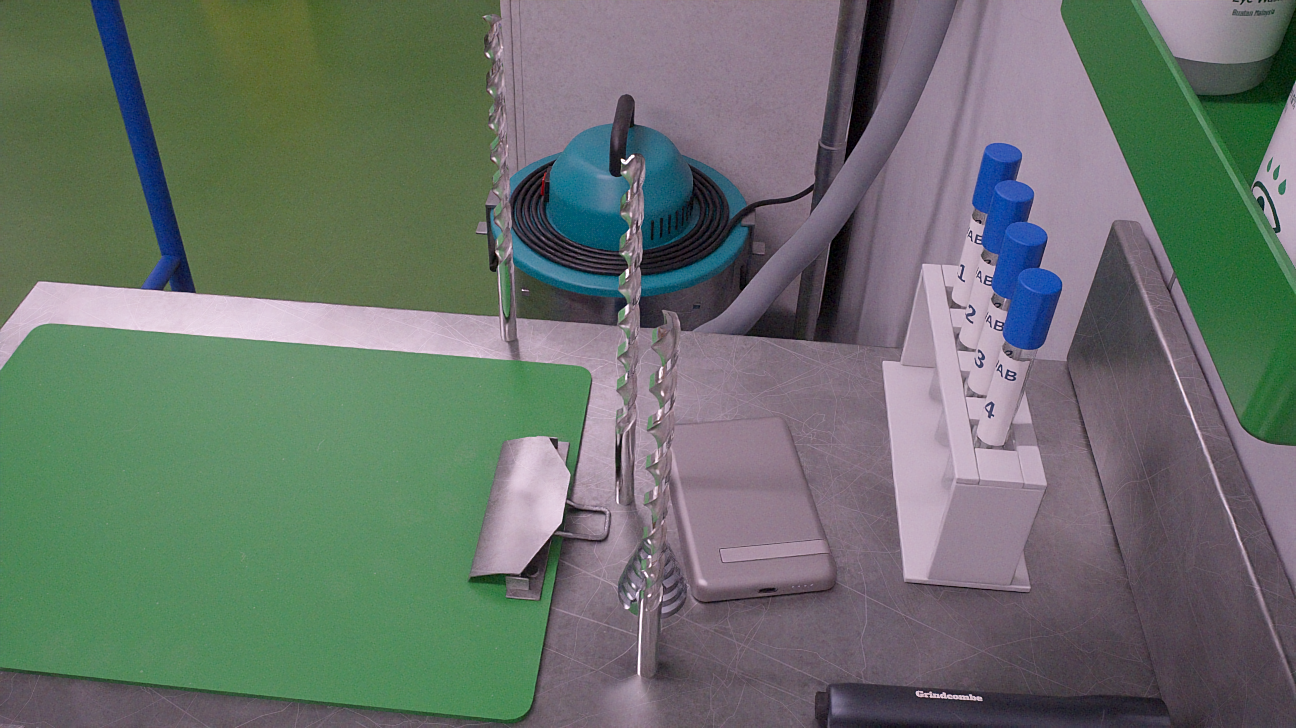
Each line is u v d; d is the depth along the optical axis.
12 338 0.676
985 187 0.559
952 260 1.127
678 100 1.735
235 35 2.943
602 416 0.641
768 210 1.844
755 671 0.519
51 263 2.194
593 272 1.515
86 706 0.495
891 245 1.509
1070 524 0.590
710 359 0.680
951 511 0.525
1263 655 0.424
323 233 2.292
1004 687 0.516
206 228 2.295
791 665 0.522
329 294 2.145
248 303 0.707
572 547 0.570
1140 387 0.566
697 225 1.597
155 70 2.791
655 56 1.692
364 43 2.926
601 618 0.538
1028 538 0.582
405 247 2.264
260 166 2.474
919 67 1.067
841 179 1.155
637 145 1.570
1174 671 0.500
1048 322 0.480
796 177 1.801
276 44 2.910
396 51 2.897
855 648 0.529
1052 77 0.832
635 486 0.602
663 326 0.386
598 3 1.648
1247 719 0.432
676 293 1.546
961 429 0.533
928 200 1.276
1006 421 0.516
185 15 3.026
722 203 1.646
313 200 2.380
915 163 1.376
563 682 0.512
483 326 0.697
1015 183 0.531
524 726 0.494
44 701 0.496
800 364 0.679
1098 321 0.634
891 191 1.544
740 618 0.540
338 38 2.944
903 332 1.369
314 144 2.548
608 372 0.669
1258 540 0.452
